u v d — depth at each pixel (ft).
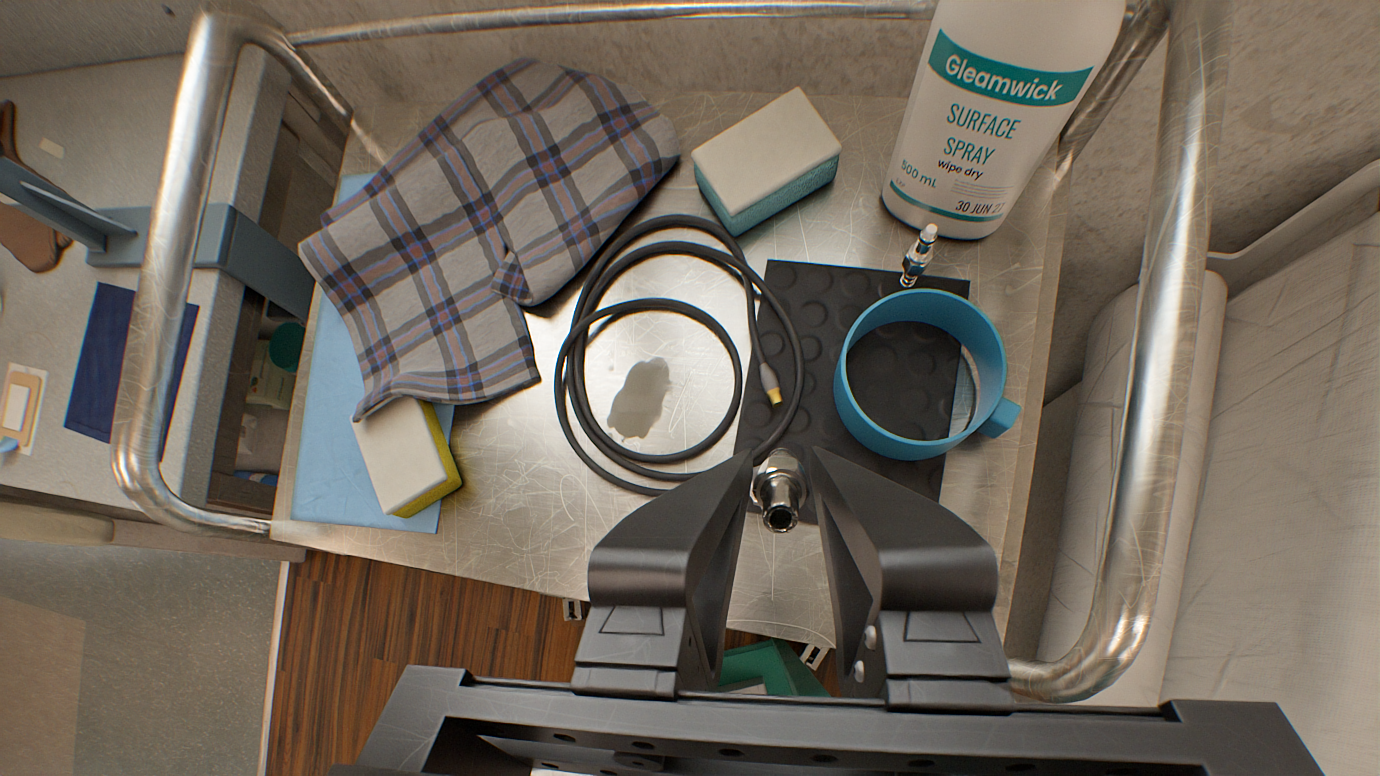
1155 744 0.176
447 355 1.108
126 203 1.232
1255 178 1.087
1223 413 1.249
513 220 1.070
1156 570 0.600
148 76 1.222
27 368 1.296
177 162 0.874
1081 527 1.402
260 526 1.203
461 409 1.123
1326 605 0.950
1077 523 1.426
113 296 1.234
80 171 1.265
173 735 4.814
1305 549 1.005
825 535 0.388
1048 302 0.982
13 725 5.275
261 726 4.605
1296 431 1.056
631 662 0.240
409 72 1.240
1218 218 1.214
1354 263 0.968
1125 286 1.538
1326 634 0.940
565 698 0.238
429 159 1.128
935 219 0.907
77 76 1.272
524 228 1.058
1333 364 0.991
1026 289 0.924
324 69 1.256
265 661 4.588
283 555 4.256
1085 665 0.660
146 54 1.210
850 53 1.034
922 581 0.222
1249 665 1.094
